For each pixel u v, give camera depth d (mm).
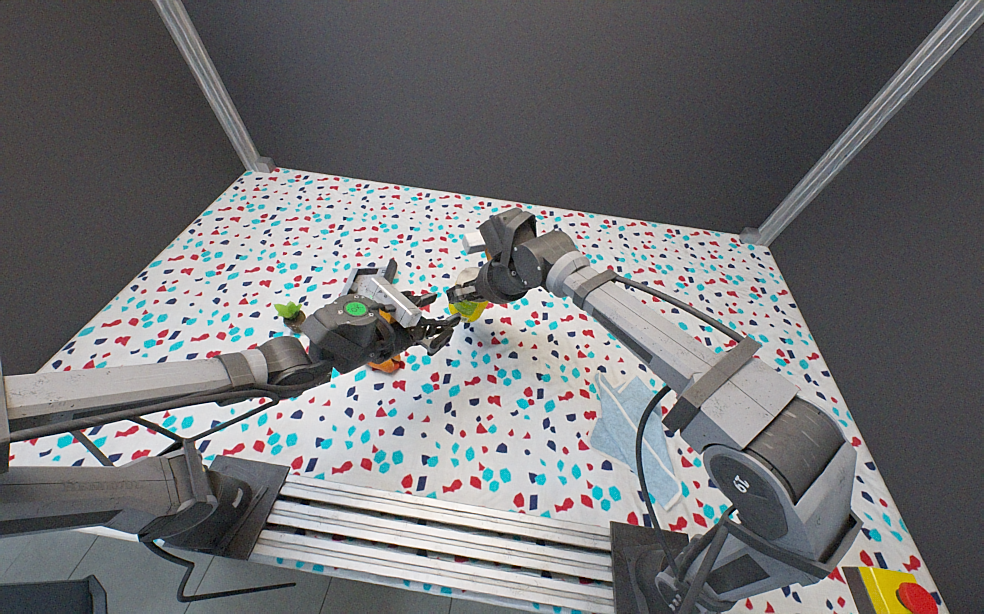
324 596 1112
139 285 816
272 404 408
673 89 805
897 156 733
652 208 1061
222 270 861
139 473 395
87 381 286
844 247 819
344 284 862
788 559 247
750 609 537
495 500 601
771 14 681
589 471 641
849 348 772
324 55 849
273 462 612
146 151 811
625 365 781
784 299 939
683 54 750
